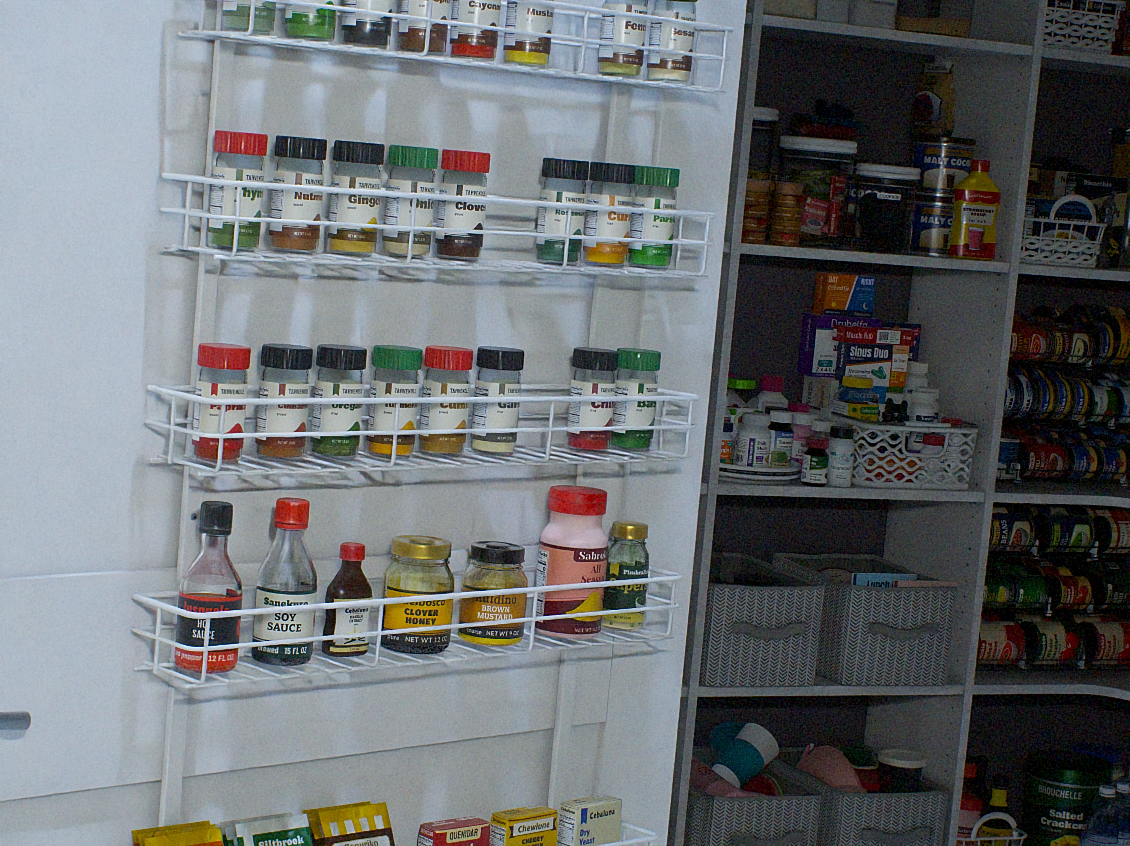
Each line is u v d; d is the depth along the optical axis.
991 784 5.351
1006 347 4.793
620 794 2.731
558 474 2.609
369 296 2.402
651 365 2.553
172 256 2.239
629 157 2.615
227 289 2.286
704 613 4.612
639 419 2.555
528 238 2.533
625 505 2.674
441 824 2.476
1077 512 5.115
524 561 2.470
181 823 2.336
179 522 2.286
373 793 2.495
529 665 2.608
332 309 2.373
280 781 2.411
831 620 4.788
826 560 5.093
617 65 2.474
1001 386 4.800
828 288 4.931
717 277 2.720
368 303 2.402
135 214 2.206
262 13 2.160
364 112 2.366
